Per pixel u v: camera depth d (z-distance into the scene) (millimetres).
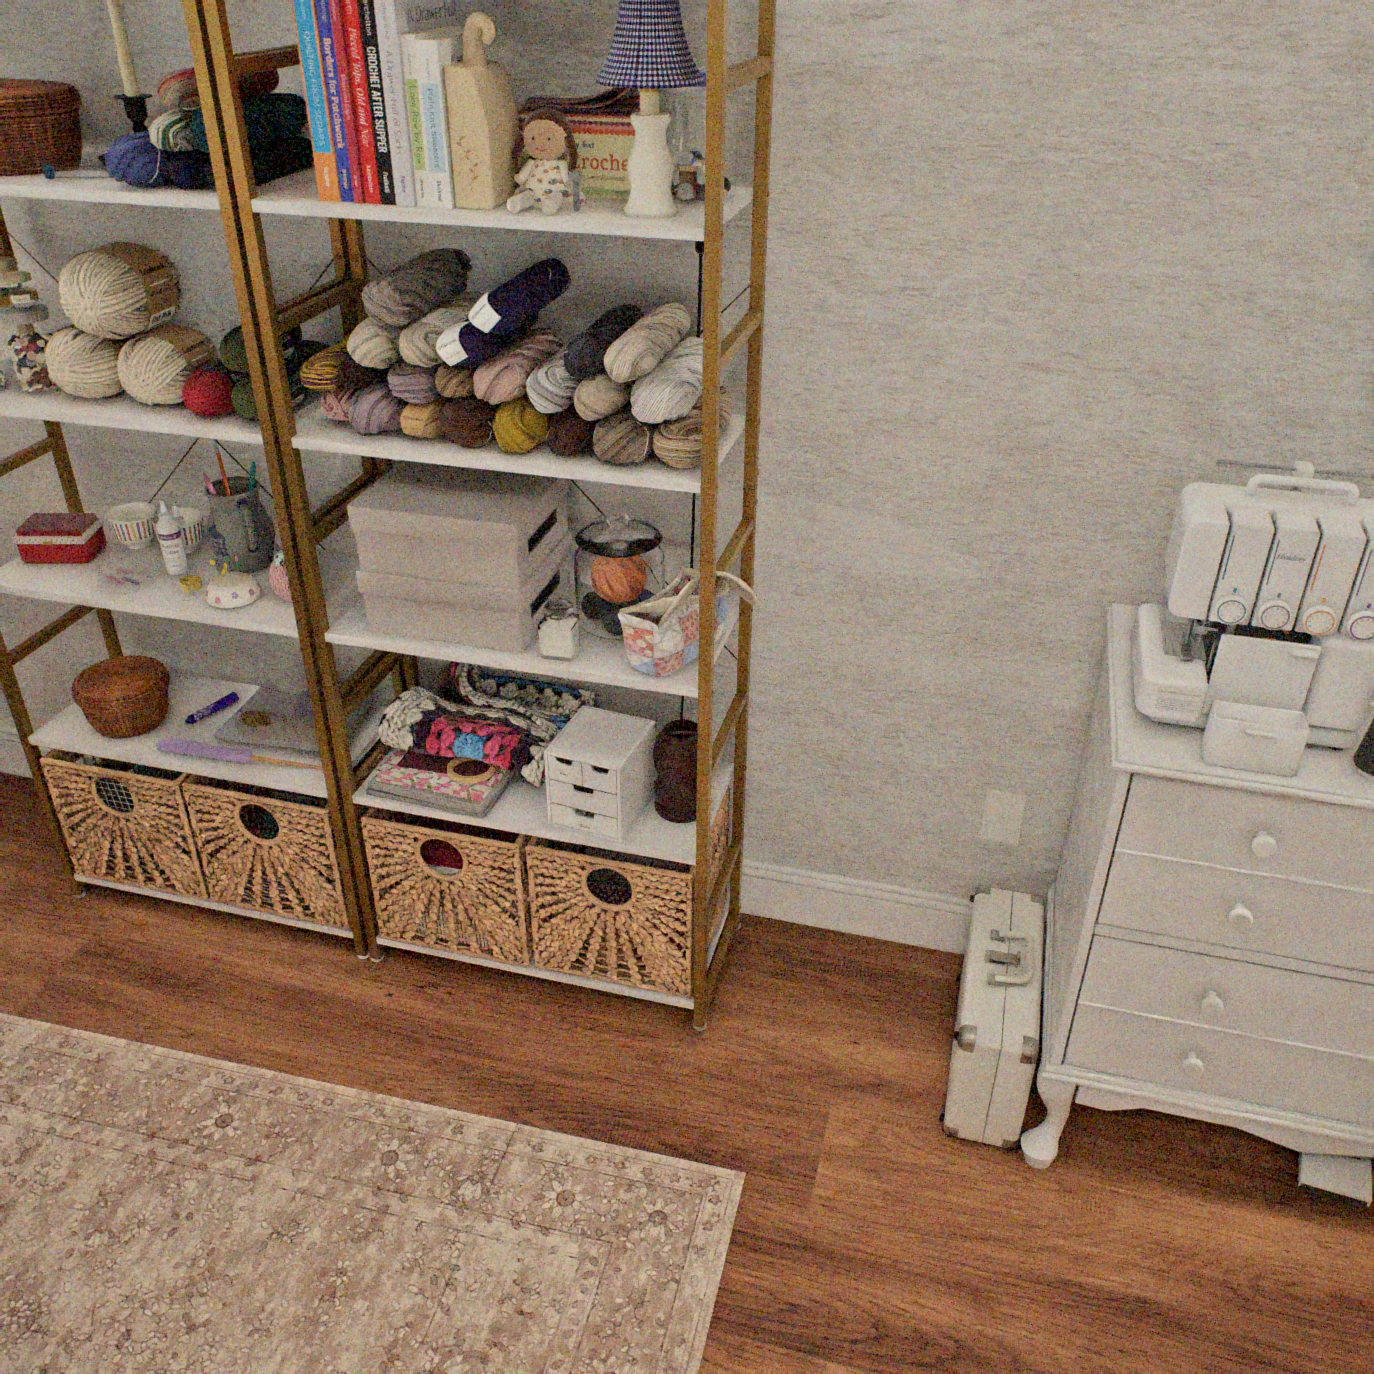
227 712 2480
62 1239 1938
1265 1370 1775
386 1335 1809
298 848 2362
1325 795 1566
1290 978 1739
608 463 1802
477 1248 1928
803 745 2347
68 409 1991
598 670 1969
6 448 2498
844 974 2438
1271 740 1567
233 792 2334
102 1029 2311
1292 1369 1777
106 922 2557
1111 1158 2078
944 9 1669
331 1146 2086
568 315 2034
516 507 1945
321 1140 2096
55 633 2436
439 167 1630
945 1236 1954
